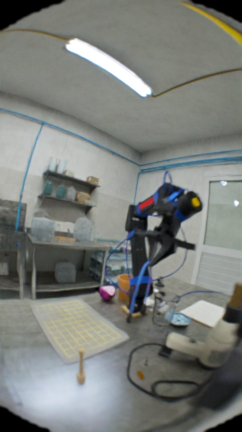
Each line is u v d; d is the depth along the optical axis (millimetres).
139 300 533
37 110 1833
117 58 1074
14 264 1853
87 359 269
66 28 574
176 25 521
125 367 261
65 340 318
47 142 2055
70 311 473
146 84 1444
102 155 2766
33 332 307
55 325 371
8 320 309
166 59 1004
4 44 436
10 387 92
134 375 235
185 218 400
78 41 770
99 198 2806
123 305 602
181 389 182
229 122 1708
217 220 2065
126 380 217
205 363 245
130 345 352
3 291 1492
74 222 2509
